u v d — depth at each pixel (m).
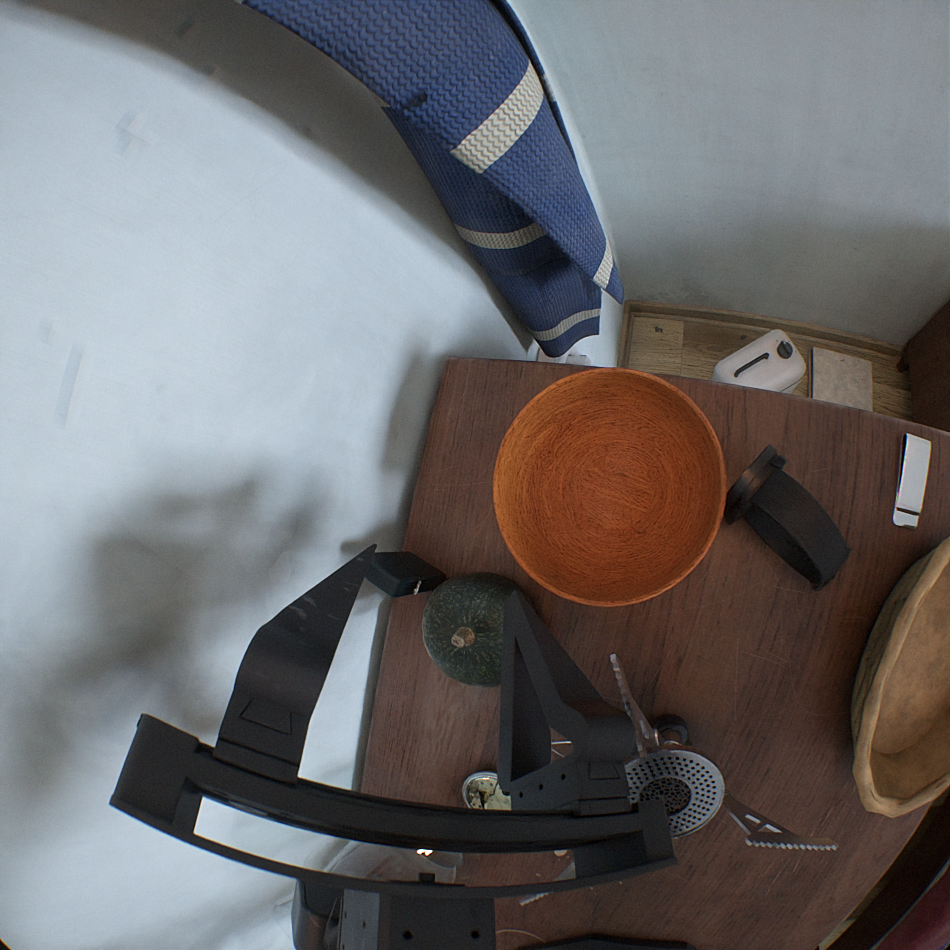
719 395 0.221
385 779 0.279
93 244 0.094
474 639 0.216
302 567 0.234
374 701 0.296
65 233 0.081
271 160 0.154
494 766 0.243
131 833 0.105
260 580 0.205
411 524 0.302
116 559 0.128
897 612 0.126
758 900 0.127
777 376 0.719
